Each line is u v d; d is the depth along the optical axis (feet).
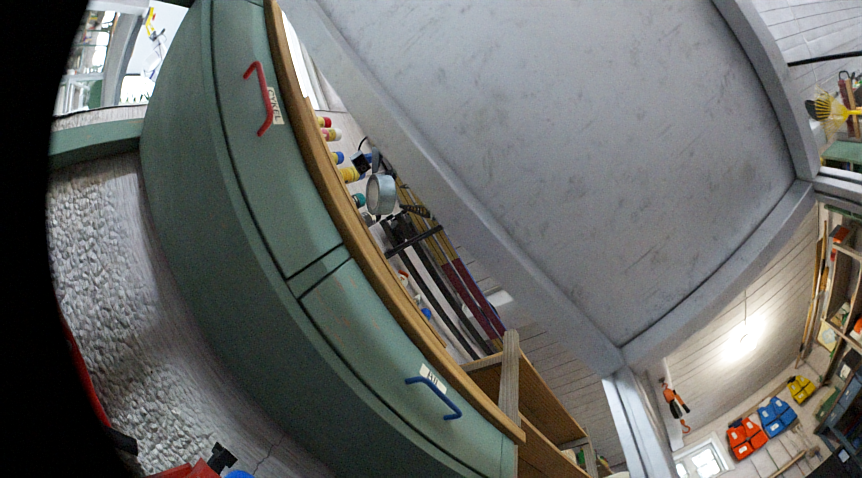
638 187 0.937
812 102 3.947
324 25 0.676
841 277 3.728
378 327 1.084
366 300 1.101
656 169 0.921
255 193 0.701
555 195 0.943
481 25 0.808
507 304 4.672
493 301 4.908
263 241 0.696
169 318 0.580
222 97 0.579
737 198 0.946
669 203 0.950
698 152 0.905
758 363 6.181
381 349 1.023
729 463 4.698
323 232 1.019
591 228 0.971
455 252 3.809
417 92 0.860
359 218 2.702
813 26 3.615
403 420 0.888
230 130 0.618
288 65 0.972
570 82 0.856
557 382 5.859
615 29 0.808
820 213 4.819
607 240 0.981
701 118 0.875
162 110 0.471
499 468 1.169
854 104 2.353
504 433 1.483
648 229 0.973
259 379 0.821
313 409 0.830
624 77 0.848
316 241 0.955
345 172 2.828
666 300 1.049
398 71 0.840
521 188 0.938
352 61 0.723
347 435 0.869
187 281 0.696
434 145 0.903
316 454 1.024
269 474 0.627
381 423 0.807
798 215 0.836
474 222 0.835
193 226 0.614
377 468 0.966
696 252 0.998
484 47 0.827
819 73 3.967
